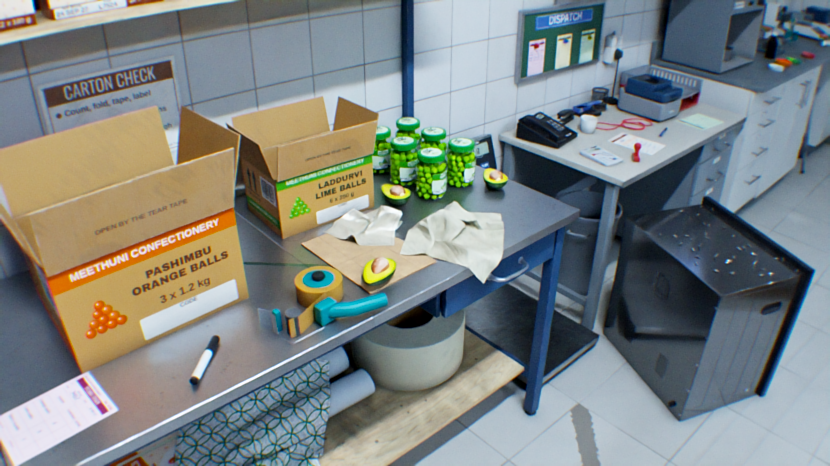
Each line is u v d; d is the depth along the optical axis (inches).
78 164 51.84
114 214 42.21
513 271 68.07
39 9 49.65
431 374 79.67
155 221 45.31
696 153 108.29
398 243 63.50
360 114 68.54
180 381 45.75
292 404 72.89
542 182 113.58
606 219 92.25
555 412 87.80
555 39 102.22
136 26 57.48
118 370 46.54
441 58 87.17
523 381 90.71
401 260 60.69
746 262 80.53
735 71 121.37
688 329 80.93
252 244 63.52
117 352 47.60
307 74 73.33
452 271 59.37
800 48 147.17
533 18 96.31
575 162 92.46
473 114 96.46
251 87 68.95
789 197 150.04
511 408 88.60
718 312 75.26
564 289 104.55
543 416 87.15
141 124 55.21
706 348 78.32
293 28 69.55
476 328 99.87
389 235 64.81
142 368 46.86
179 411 43.04
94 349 45.99
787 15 177.12
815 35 158.82
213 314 53.14
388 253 61.80
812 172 164.61
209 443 67.01
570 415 87.22
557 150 96.50
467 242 64.00
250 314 53.24
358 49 76.92
